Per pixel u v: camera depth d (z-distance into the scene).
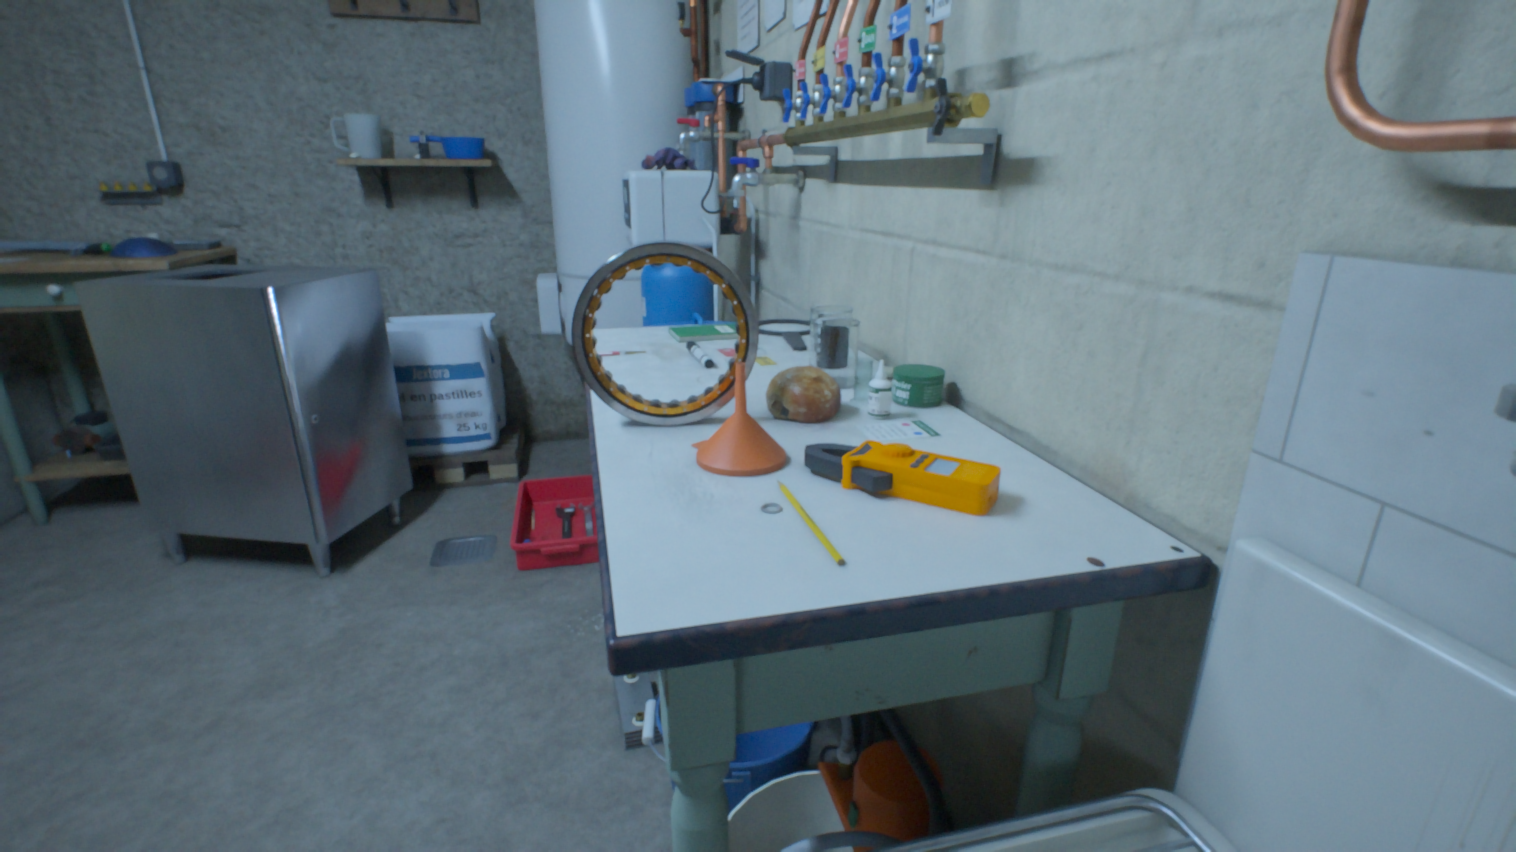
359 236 2.762
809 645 0.533
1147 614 0.694
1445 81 0.430
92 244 2.337
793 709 0.625
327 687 1.656
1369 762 0.469
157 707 1.591
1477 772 0.411
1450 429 0.432
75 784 1.390
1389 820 0.460
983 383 0.953
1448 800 0.426
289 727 1.535
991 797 1.009
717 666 0.570
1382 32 0.461
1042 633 0.667
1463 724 0.416
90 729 1.528
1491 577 0.417
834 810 1.110
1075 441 0.781
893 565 0.593
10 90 2.387
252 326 1.843
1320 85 0.501
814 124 1.252
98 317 1.903
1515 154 0.401
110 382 1.964
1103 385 0.732
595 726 1.542
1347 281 0.483
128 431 2.008
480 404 2.659
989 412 0.945
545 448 3.111
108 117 2.472
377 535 2.354
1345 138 0.488
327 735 1.514
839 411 0.977
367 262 2.797
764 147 1.573
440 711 1.583
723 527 0.655
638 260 0.850
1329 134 0.498
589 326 0.869
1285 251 0.535
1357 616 0.469
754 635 0.518
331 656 1.762
